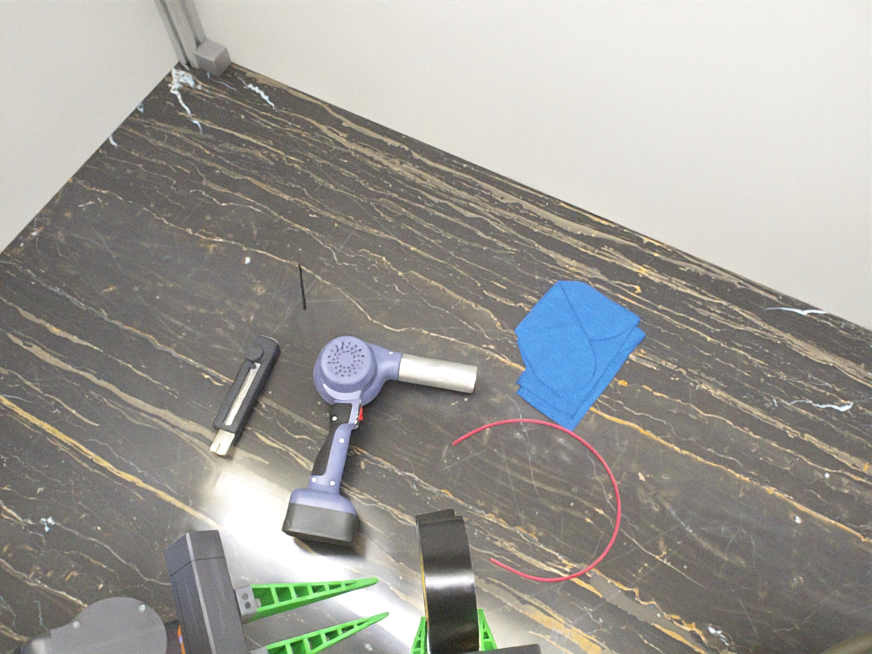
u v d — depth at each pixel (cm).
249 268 109.6
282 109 122.5
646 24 82.3
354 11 102.8
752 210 96.9
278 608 58.2
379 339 104.4
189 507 94.6
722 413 99.3
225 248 111.1
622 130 96.6
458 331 104.8
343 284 108.3
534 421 98.6
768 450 97.0
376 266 109.5
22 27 98.6
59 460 97.4
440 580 61.2
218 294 107.7
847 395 100.2
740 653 86.7
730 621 88.2
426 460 96.9
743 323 104.9
